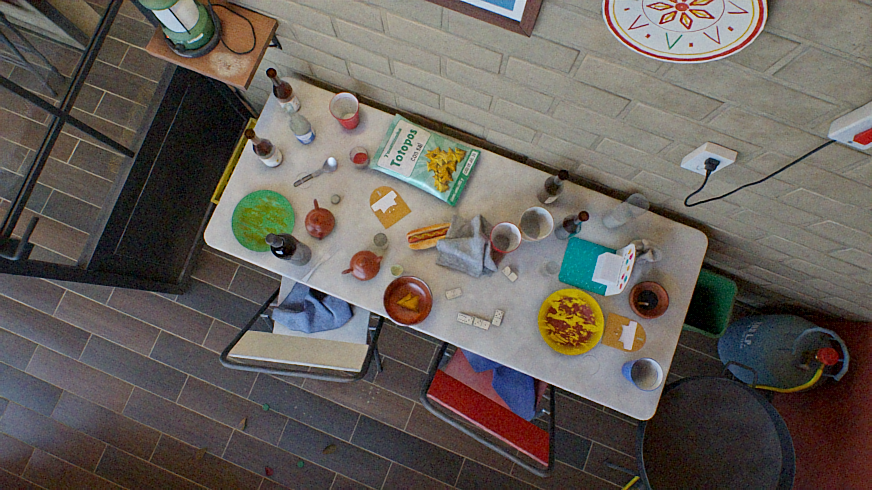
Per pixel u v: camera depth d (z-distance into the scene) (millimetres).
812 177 1109
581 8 889
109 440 2189
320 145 1626
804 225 1344
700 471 1714
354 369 1503
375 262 1515
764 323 1949
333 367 1504
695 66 915
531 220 1577
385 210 1587
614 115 1181
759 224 1436
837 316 1949
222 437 2187
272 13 1352
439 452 2170
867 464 1650
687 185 1385
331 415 2199
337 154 1620
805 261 1564
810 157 1042
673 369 2220
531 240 1505
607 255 1480
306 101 1651
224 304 2282
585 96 1151
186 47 1330
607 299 1538
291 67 1662
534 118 1352
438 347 2243
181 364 2240
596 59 1007
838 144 970
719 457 1720
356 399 2209
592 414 2191
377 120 1638
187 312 2277
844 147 970
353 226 1581
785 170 1124
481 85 1291
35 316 2280
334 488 2149
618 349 1513
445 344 1768
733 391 1727
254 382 2225
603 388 1495
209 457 2174
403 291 1535
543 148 1518
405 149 1562
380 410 2201
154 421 2200
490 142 1631
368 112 1643
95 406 2213
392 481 2152
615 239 1568
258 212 1587
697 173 1294
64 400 2218
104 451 2181
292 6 1274
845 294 1694
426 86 1415
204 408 2208
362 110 1644
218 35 1302
